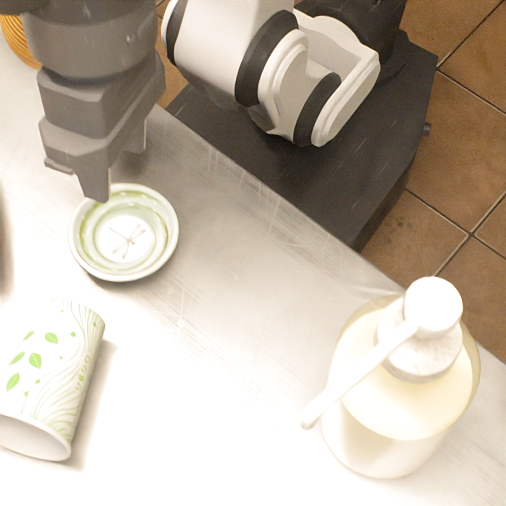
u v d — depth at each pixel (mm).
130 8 536
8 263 772
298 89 1268
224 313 753
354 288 765
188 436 703
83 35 536
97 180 659
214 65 1188
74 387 667
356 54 1551
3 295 758
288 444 701
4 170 816
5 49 882
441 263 1743
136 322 748
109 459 694
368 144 1665
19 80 864
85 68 557
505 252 1756
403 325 504
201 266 773
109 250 770
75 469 690
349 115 1592
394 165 1644
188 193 807
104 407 713
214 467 692
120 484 685
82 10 521
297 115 1498
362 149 1660
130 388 721
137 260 765
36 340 674
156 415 711
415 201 1808
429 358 539
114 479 687
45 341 672
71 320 688
